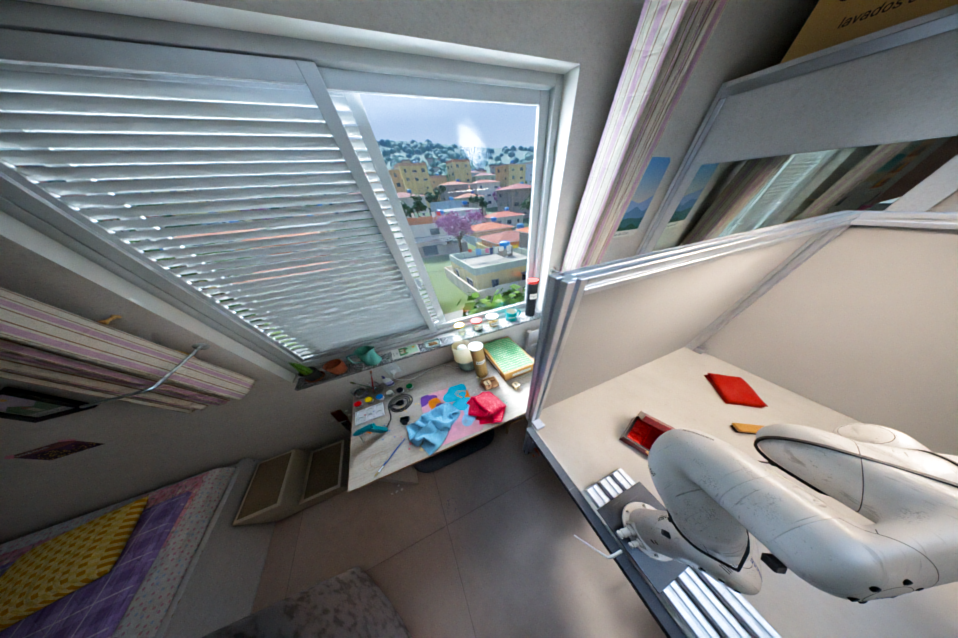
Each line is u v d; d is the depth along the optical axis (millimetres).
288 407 1073
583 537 1063
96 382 566
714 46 702
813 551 171
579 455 726
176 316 648
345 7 398
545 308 358
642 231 1236
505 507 1184
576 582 943
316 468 1304
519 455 1413
